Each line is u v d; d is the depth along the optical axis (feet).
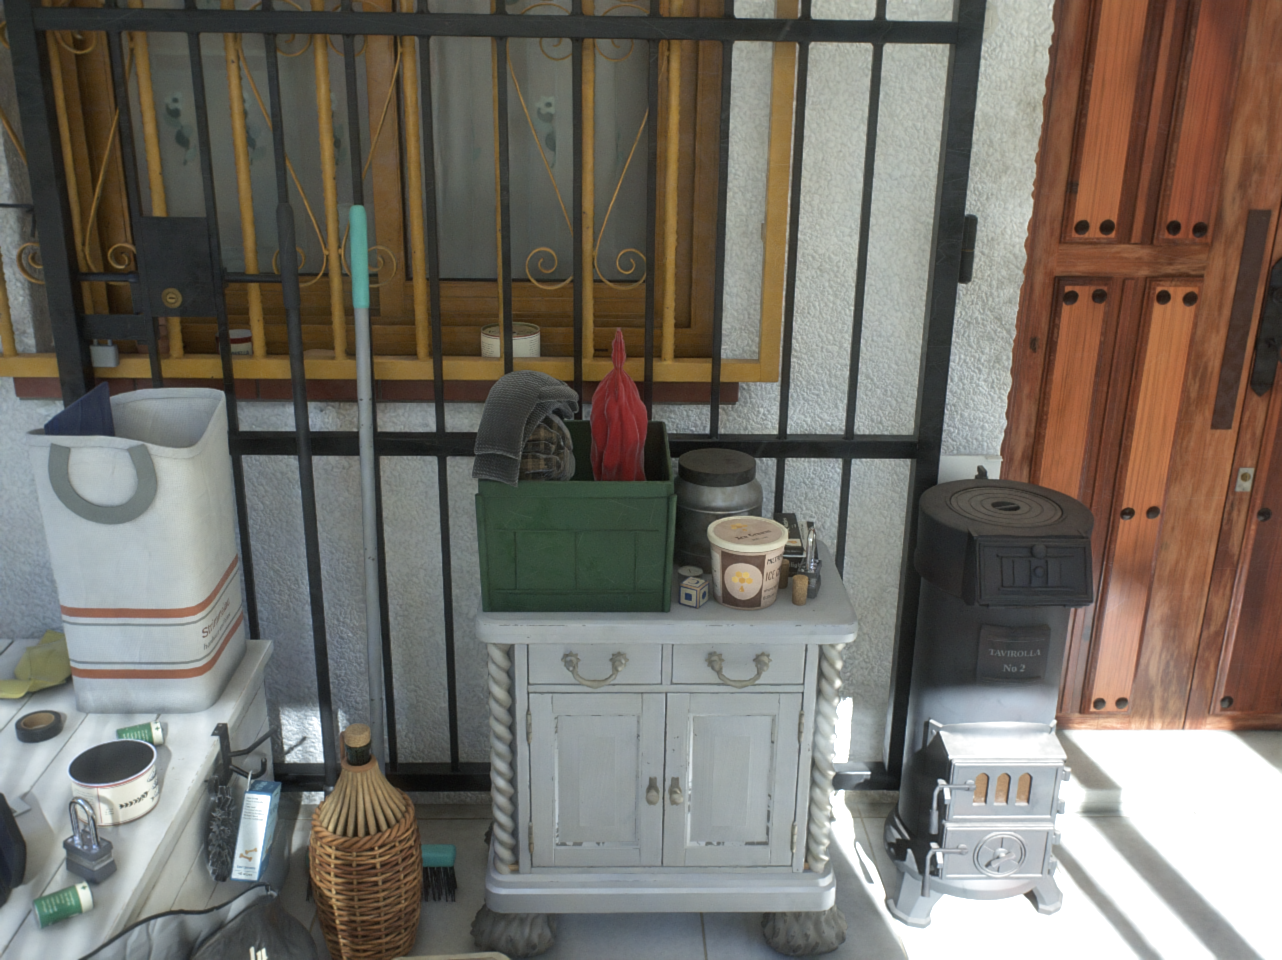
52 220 6.263
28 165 6.169
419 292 6.620
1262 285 7.507
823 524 7.352
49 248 6.310
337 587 7.405
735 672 6.049
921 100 6.542
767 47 6.428
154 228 6.293
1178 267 7.455
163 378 6.830
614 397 6.250
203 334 7.210
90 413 5.977
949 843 6.550
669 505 5.763
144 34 6.163
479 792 7.918
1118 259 7.427
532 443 5.757
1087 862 7.466
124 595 5.836
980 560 6.037
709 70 6.788
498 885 6.408
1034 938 6.829
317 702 7.660
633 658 6.007
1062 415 7.696
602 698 6.079
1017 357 7.506
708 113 6.865
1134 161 7.234
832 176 6.664
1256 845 7.649
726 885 6.434
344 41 6.024
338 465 7.143
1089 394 7.656
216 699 6.171
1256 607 8.189
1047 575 6.044
